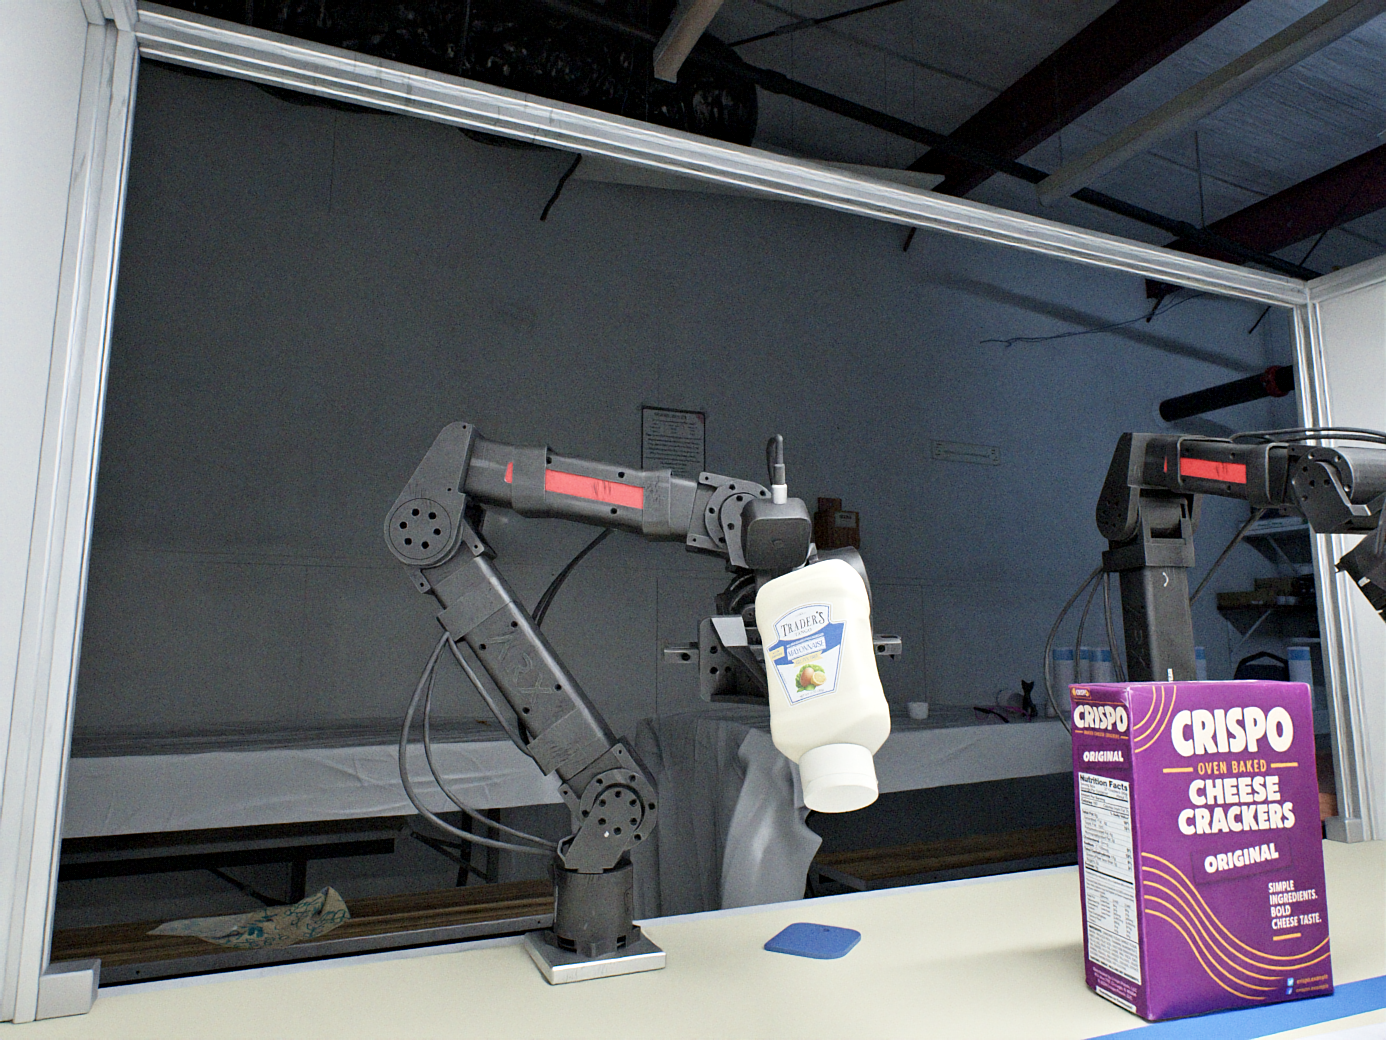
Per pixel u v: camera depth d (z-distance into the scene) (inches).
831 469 147.82
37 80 22.17
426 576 27.93
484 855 118.21
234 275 115.80
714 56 106.03
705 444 139.29
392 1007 23.54
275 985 25.04
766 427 144.02
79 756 71.43
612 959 25.78
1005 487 162.00
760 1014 23.12
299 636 113.05
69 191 25.42
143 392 109.90
